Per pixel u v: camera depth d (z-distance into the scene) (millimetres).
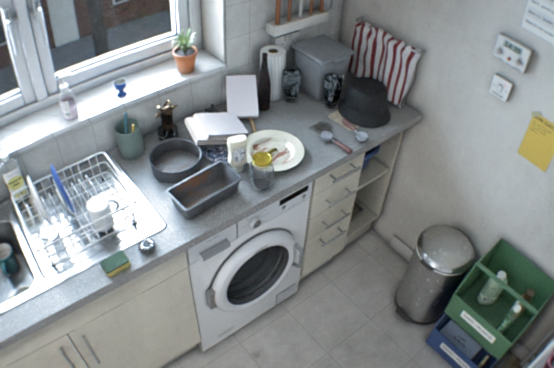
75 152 1745
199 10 1949
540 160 1725
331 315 2400
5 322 1262
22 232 1519
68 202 1463
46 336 1395
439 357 2230
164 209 1639
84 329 1506
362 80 2034
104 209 1471
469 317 1953
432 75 2006
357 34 2168
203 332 2076
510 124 1781
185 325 1922
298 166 1831
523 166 1808
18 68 1565
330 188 2040
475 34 1735
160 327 1807
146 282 1586
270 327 2335
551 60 1507
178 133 1905
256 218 1787
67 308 1337
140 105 1829
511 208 1943
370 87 1996
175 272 1662
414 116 2116
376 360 2220
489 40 1694
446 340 2148
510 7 1551
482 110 1869
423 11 1888
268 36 2057
